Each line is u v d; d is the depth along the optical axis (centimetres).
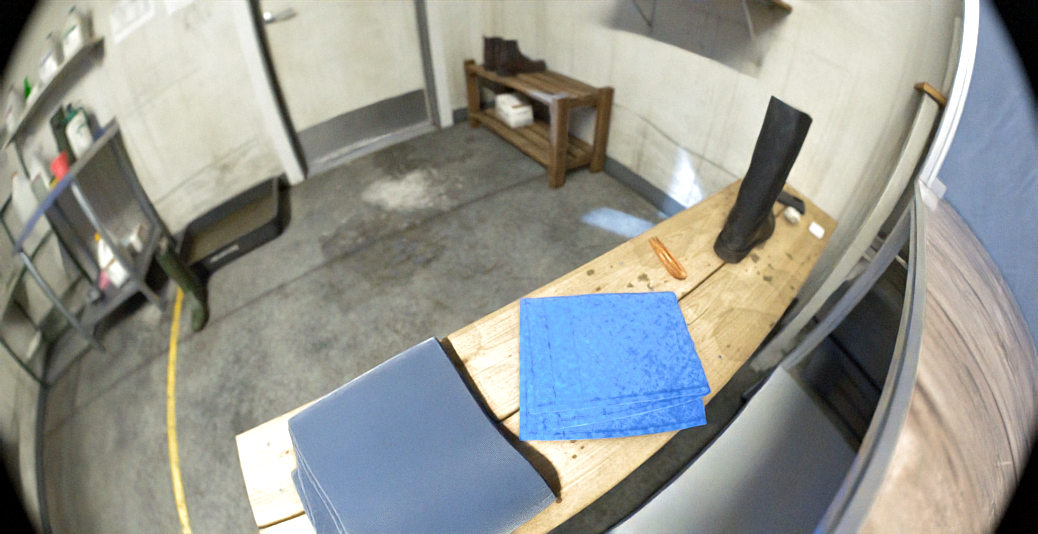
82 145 54.0
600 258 64.0
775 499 46.6
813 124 68.9
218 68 104.6
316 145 175.2
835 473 45.8
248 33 103.4
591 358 48.5
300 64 138.7
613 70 129.0
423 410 41.3
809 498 44.1
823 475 46.6
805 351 60.2
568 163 154.6
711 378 46.3
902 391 9.3
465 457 37.2
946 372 7.9
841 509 8.4
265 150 149.1
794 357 64.3
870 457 9.6
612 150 154.6
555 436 41.6
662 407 42.9
